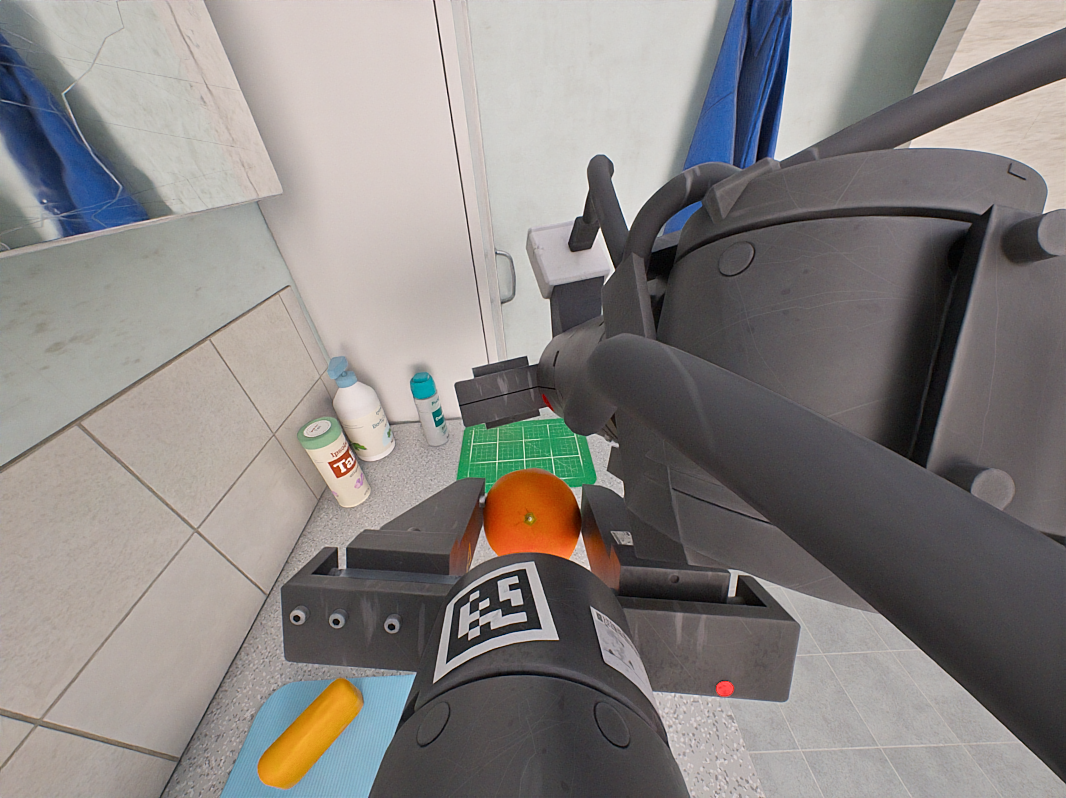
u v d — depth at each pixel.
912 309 0.051
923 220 0.050
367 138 0.466
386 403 0.729
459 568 0.129
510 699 0.056
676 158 0.787
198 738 0.355
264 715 0.363
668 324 0.078
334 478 0.532
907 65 0.705
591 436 0.664
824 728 0.933
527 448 0.647
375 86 0.436
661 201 0.078
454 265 0.566
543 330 1.030
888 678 1.005
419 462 0.644
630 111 0.736
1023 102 0.600
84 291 0.301
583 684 0.062
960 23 0.525
